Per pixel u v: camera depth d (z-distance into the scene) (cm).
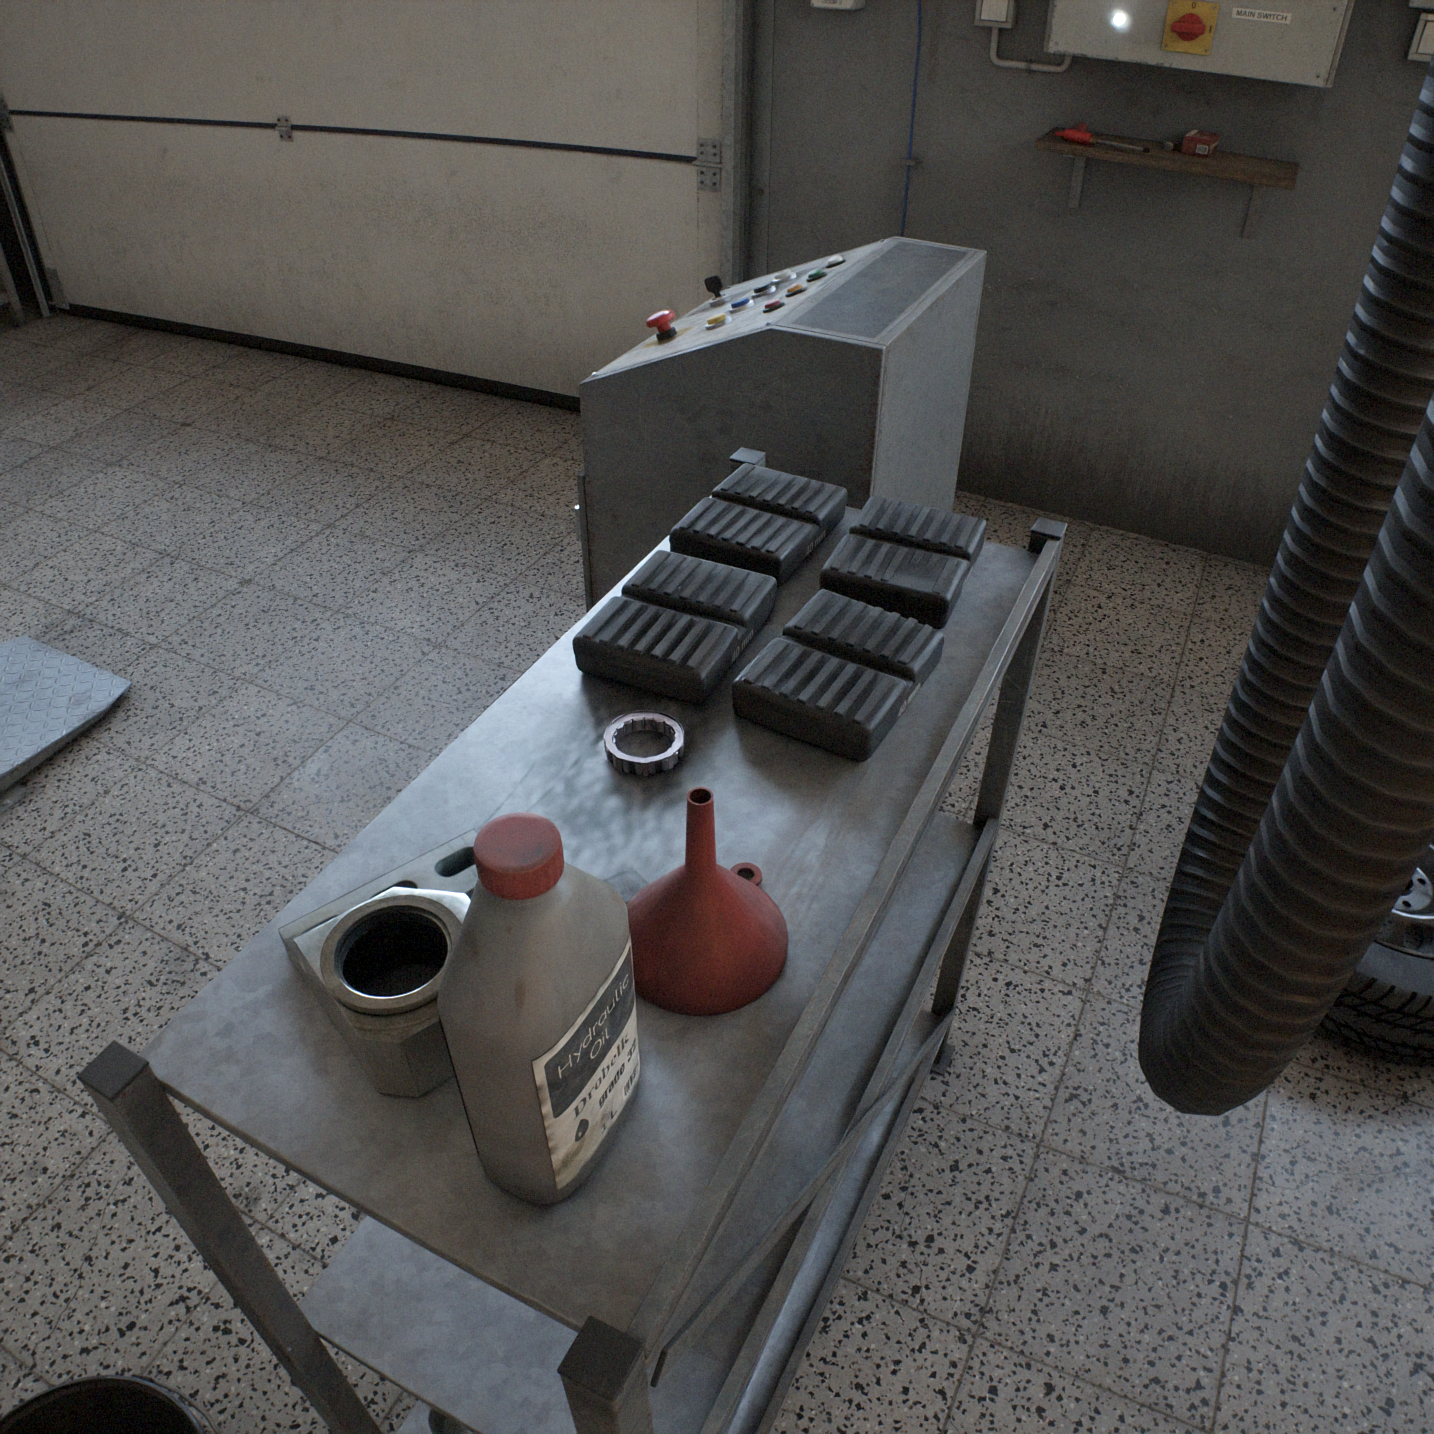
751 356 128.6
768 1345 116.9
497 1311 88.3
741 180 276.9
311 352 378.2
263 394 359.2
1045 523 110.2
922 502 157.4
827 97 260.5
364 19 295.4
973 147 252.3
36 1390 124.0
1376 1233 141.1
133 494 305.1
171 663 241.8
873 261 146.3
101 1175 146.8
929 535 104.8
